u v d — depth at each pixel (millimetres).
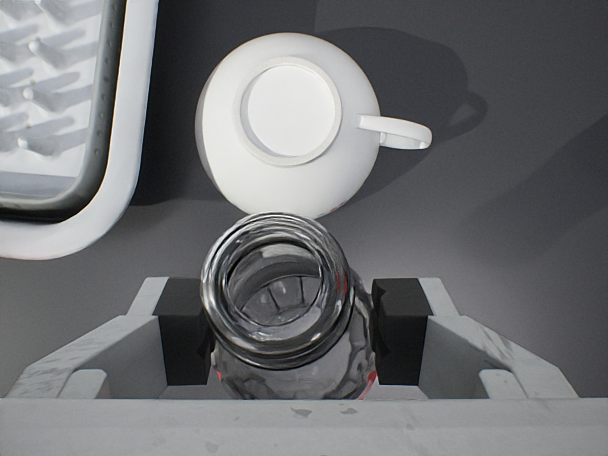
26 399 64
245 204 298
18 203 273
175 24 335
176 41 335
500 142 337
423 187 337
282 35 287
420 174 337
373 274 337
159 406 63
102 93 275
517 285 338
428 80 337
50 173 297
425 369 100
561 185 338
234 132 267
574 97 338
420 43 336
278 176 271
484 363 85
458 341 90
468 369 89
